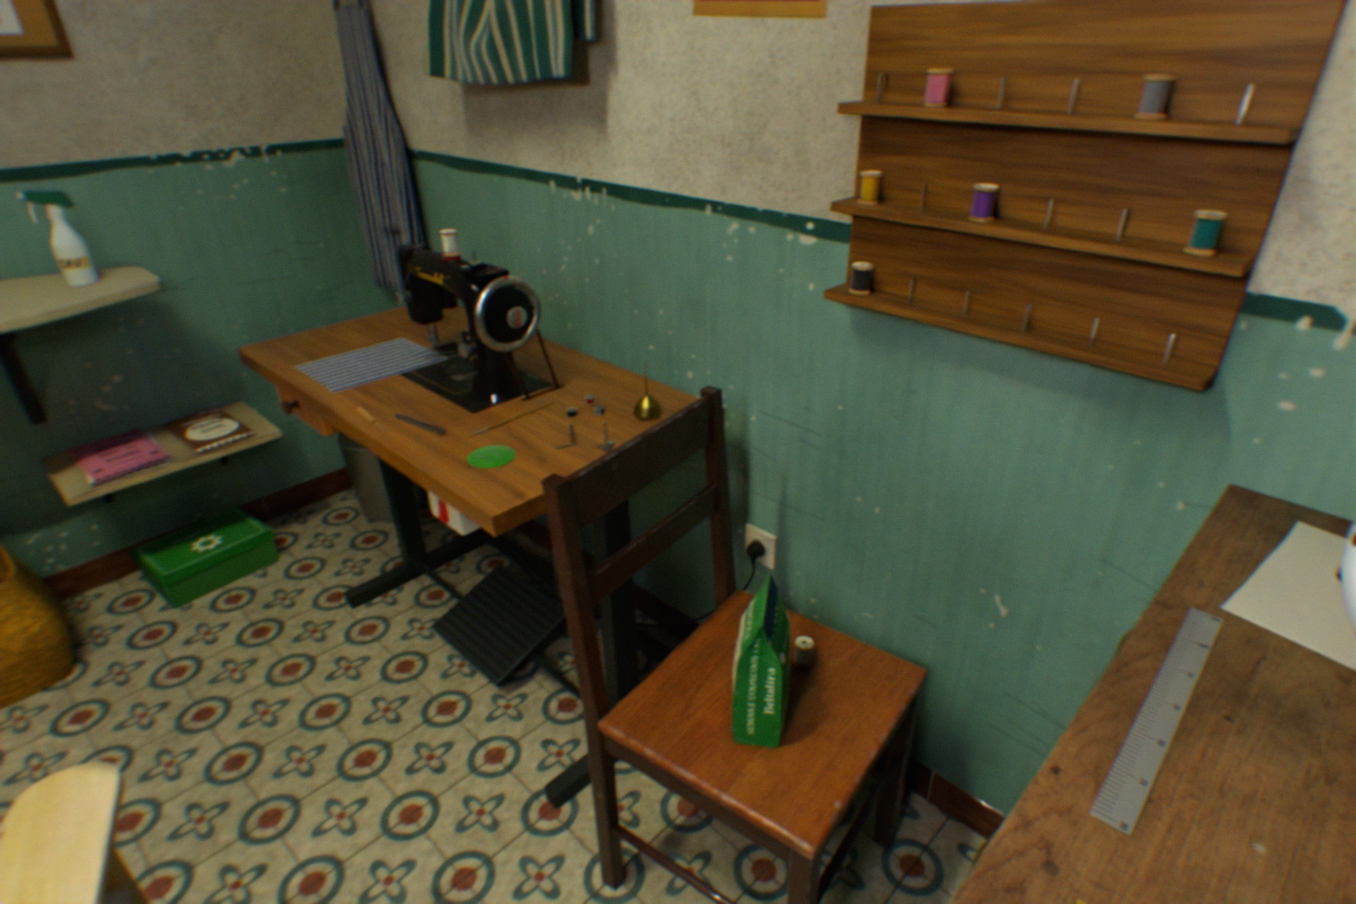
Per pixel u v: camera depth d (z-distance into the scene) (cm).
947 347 118.9
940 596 137.4
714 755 114.1
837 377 135.7
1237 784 59.0
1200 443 99.1
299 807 158.1
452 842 151.0
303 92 218.3
